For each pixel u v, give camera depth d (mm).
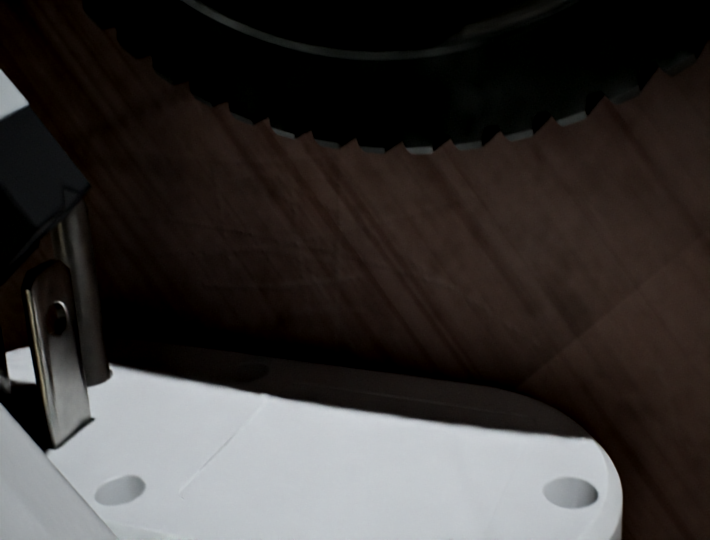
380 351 118
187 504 93
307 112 95
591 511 87
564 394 109
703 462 105
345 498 92
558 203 103
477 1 91
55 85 127
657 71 95
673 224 99
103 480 98
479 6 91
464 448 99
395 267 113
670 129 96
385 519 89
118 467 100
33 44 126
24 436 58
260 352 125
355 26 97
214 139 119
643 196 99
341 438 103
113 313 134
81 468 100
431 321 114
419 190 109
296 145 114
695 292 100
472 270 109
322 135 95
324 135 95
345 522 89
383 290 115
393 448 100
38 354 102
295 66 95
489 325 111
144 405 112
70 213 113
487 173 105
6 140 91
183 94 119
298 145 114
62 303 105
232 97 99
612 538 87
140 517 91
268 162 117
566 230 104
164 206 125
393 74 91
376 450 100
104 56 122
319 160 114
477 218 107
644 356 104
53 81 127
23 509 53
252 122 99
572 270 105
